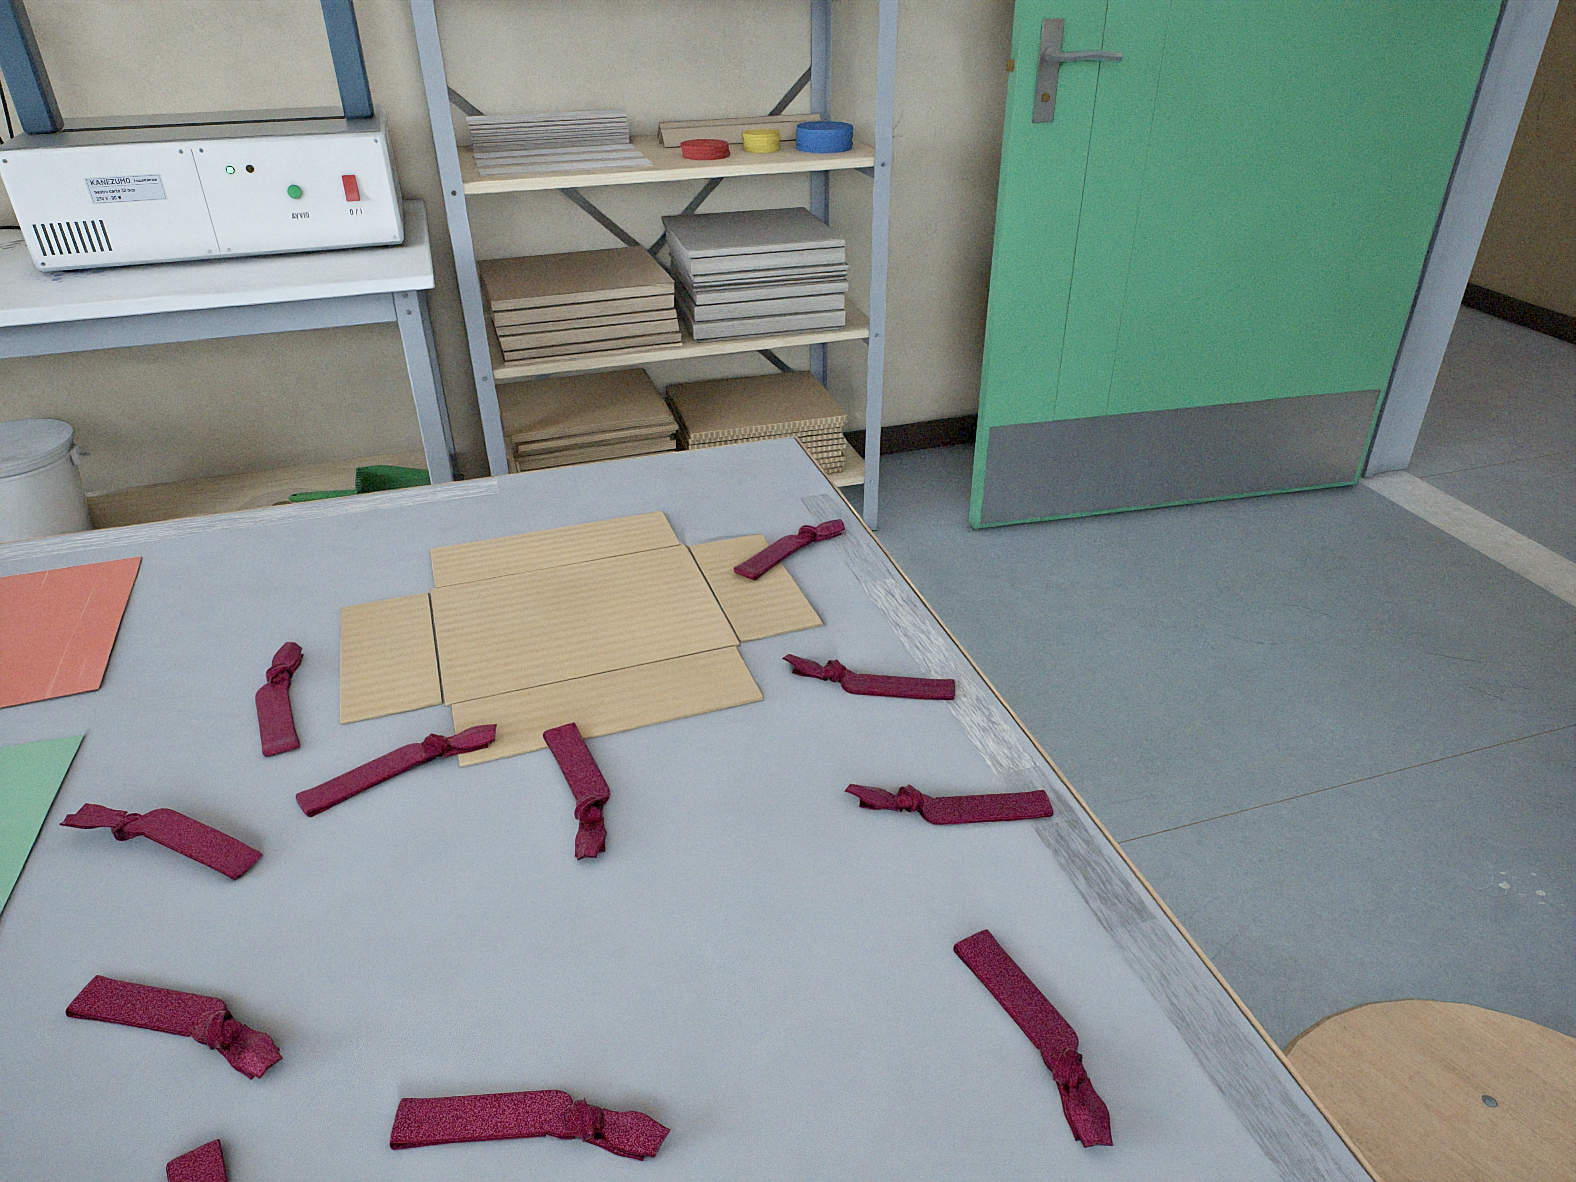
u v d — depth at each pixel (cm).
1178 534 255.7
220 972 41.7
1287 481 270.4
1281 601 230.4
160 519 221.6
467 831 48.1
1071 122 211.8
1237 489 268.2
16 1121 36.5
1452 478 280.8
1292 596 232.1
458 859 46.7
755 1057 38.5
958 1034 39.3
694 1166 35.1
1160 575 239.7
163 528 72.3
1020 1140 35.8
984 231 271.2
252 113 196.9
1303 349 251.3
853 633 61.4
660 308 217.6
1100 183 219.5
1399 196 236.3
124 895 45.0
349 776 50.8
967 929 43.3
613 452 230.4
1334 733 193.0
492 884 45.5
